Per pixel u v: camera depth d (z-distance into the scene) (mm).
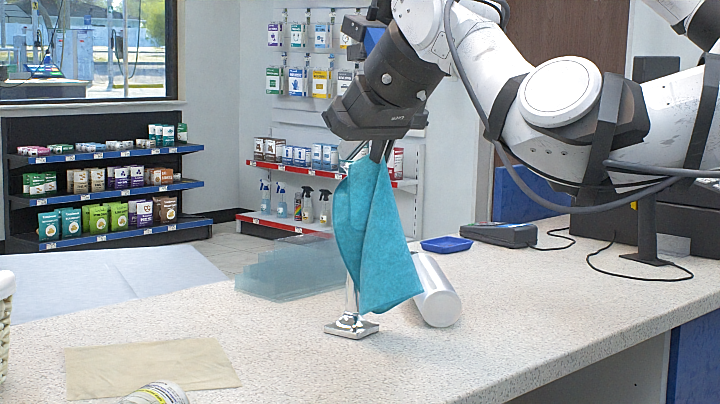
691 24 1271
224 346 1435
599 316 1651
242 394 1244
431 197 6180
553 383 1971
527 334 1536
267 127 7138
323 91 6533
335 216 1457
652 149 846
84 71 27231
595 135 844
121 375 1299
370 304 1431
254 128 7234
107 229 6174
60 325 1519
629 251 2187
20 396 1220
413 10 1060
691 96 835
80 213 6013
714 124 826
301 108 6853
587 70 876
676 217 2165
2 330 1245
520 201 2469
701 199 2133
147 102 6681
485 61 985
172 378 1293
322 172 6433
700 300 1797
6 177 5937
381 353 1422
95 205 6181
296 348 1435
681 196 2163
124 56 8035
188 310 1619
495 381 1320
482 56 991
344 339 1484
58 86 7469
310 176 6817
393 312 1640
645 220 2073
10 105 6038
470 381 1315
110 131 6428
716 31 1243
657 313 1680
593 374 1908
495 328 1564
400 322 1582
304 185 6866
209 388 1259
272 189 7094
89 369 1320
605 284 1875
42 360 1355
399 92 1143
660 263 2055
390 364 1375
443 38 1025
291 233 6596
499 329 1559
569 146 889
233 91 7260
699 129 828
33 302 1979
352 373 1333
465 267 1985
